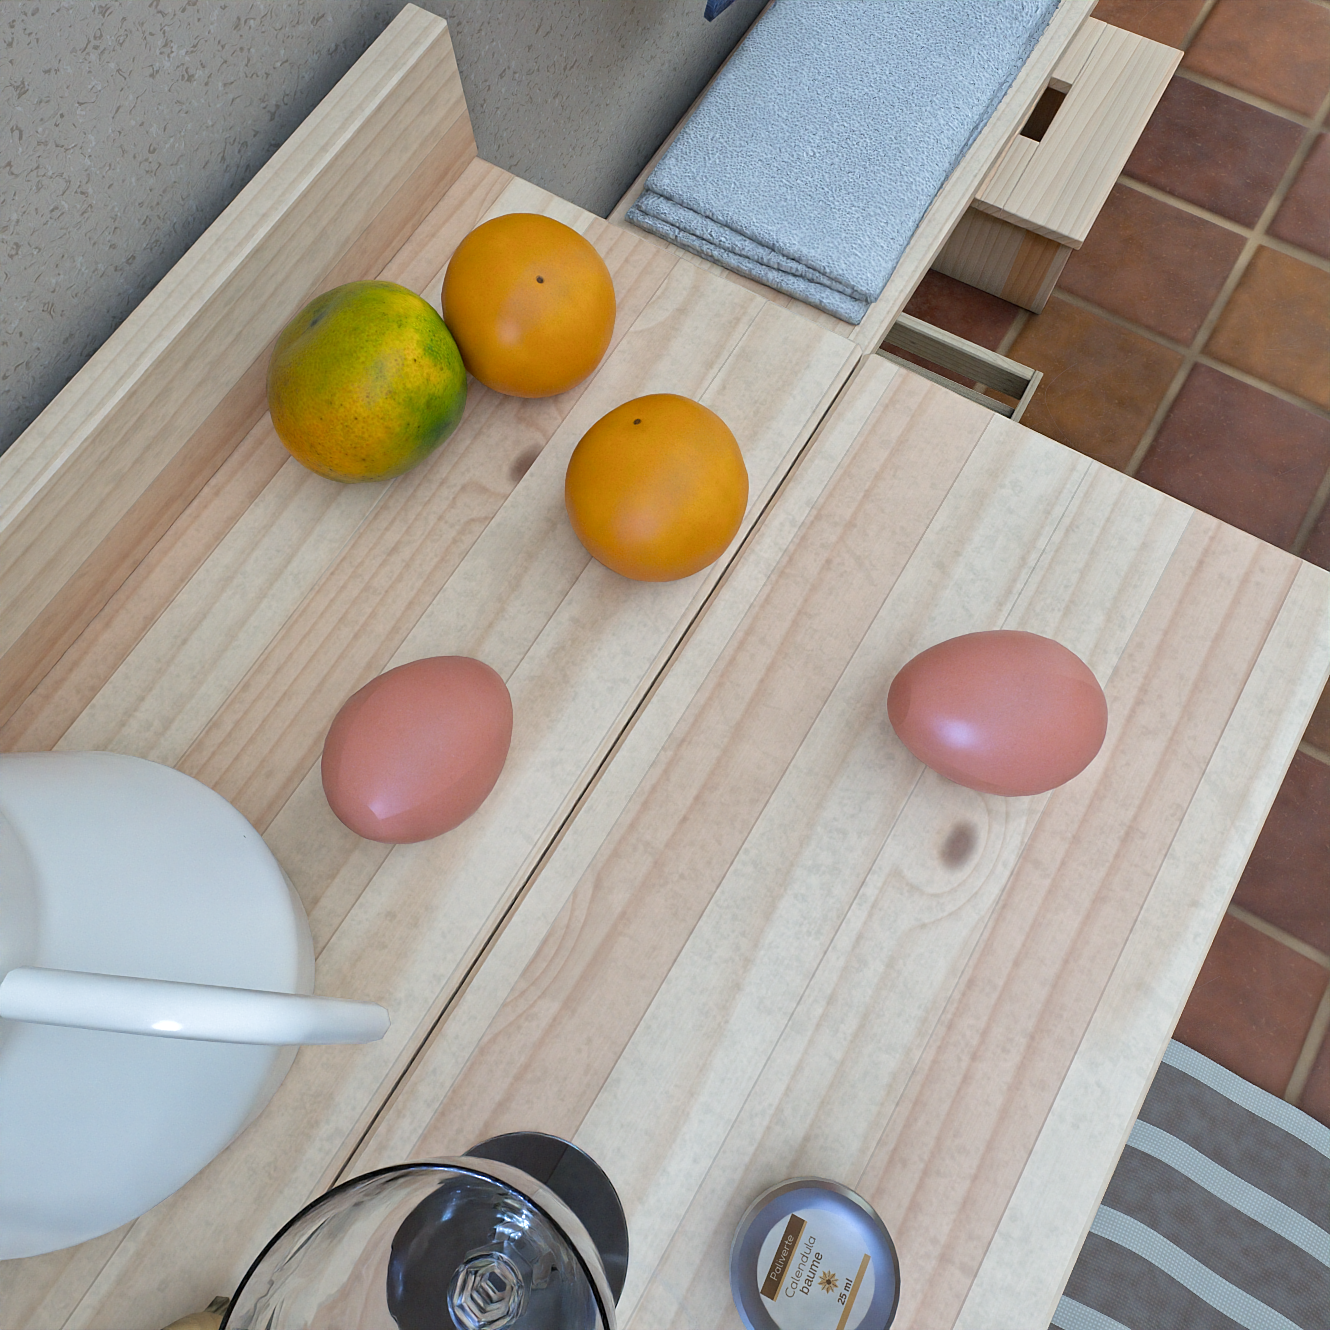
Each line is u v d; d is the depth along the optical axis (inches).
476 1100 14.74
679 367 18.44
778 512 17.55
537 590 17.14
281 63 16.34
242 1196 14.39
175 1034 8.71
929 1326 13.81
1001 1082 14.72
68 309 15.15
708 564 16.07
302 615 17.06
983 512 17.49
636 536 15.13
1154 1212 42.21
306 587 17.22
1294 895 46.25
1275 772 16.04
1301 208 57.76
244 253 15.99
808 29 29.00
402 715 13.98
